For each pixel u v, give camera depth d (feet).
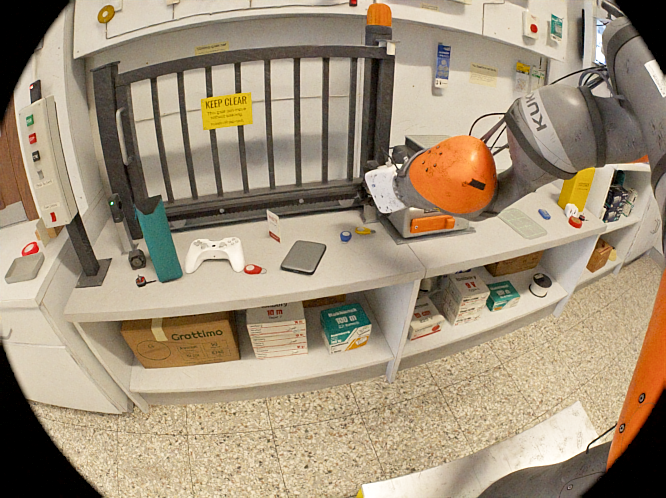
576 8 3.200
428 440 2.876
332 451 2.795
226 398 3.170
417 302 3.719
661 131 0.563
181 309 2.110
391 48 2.431
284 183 3.782
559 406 2.957
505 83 3.772
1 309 1.440
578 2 3.131
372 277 2.452
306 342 3.180
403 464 2.644
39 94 1.810
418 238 2.870
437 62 3.326
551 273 4.404
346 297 4.081
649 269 5.173
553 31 2.945
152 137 3.012
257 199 2.930
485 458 1.223
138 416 2.783
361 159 3.355
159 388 2.714
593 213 3.593
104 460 2.096
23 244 2.063
